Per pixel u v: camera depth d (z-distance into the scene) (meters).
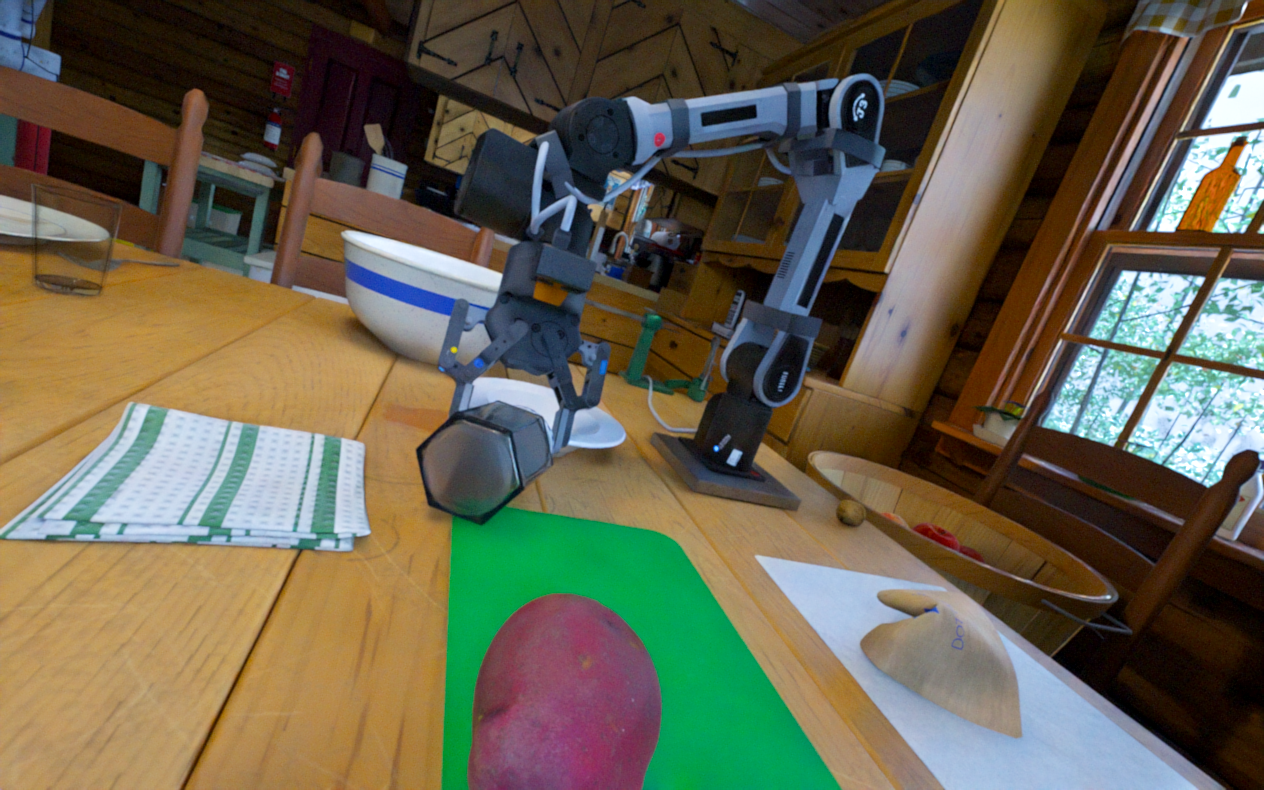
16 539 0.239
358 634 0.251
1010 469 1.086
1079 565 0.863
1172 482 0.856
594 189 0.476
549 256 0.387
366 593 0.278
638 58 2.394
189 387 0.431
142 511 0.270
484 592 0.305
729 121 0.505
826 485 0.832
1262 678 0.928
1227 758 0.940
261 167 2.259
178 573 0.250
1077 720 0.389
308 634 0.242
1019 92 1.405
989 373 1.481
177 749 0.180
